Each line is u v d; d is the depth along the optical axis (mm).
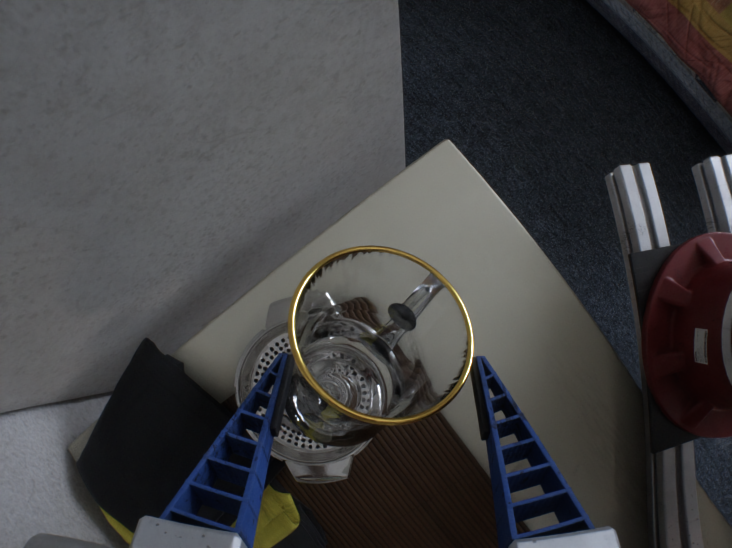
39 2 130
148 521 88
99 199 259
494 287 426
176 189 319
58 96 170
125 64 186
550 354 414
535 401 410
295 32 256
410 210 442
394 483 408
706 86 931
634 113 1174
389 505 406
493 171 1192
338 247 444
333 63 314
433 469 407
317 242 446
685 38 891
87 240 284
